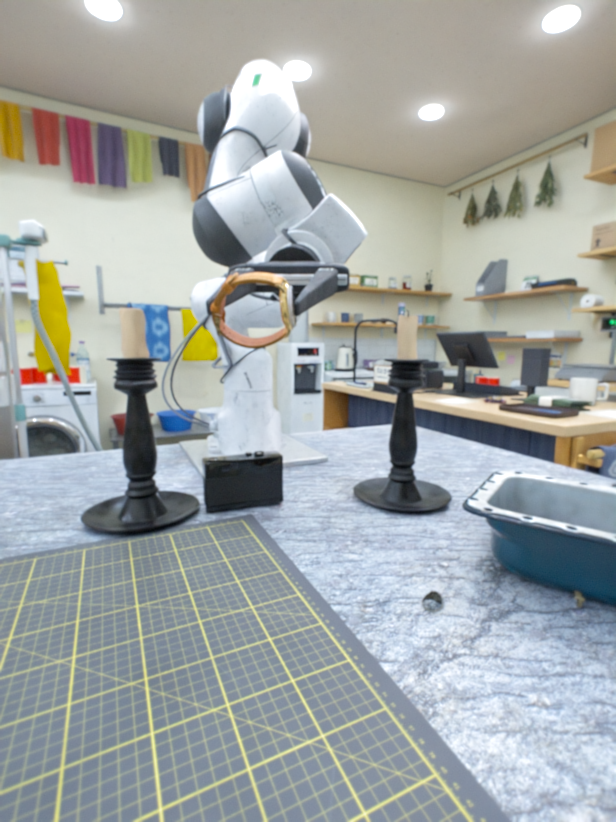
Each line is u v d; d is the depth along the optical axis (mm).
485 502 483
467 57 2419
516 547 463
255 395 932
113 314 3186
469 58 2427
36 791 253
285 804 244
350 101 2833
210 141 820
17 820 239
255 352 926
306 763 267
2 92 2761
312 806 243
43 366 1657
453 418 1718
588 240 3123
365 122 3093
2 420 1158
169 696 315
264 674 335
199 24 2188
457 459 971
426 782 257
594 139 2784
